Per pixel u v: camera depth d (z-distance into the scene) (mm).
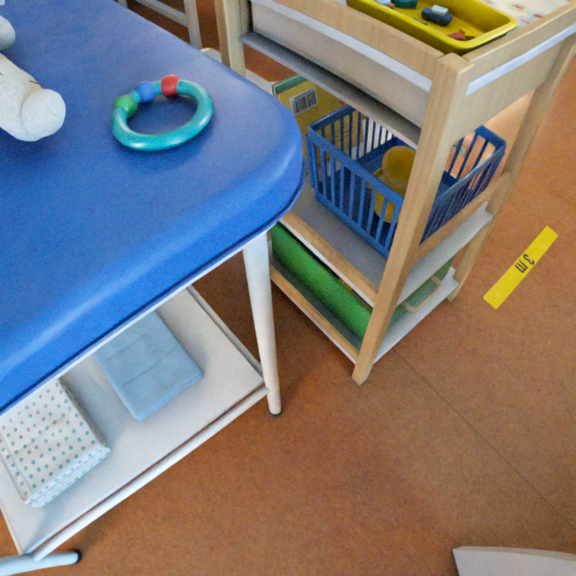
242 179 338
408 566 840
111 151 360
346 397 1058
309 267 1024
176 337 910
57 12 532
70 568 838
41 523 704
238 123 372
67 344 300
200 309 943
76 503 727
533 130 684
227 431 1019
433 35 402
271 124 370
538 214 1348
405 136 514
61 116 333
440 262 828
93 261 301
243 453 991
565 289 1197
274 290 1215
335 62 551
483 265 1246
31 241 312
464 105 463
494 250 1273
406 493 930
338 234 864
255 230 370
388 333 1045
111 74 427
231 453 991
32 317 279
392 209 812
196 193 330
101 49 460
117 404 834
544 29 447
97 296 296
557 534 854
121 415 822
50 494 710
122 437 799
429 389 1061
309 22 489
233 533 892
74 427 754
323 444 1000
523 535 857
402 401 1048
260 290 557
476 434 993
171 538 882
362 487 943
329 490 942
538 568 532
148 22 494
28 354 278
